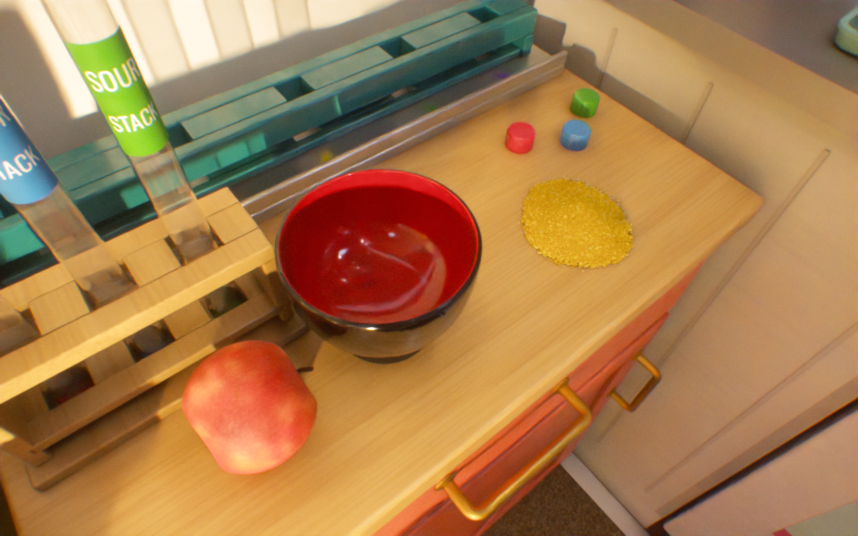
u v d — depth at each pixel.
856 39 0.424
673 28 0.492
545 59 0.547
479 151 0.497
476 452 0.427
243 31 0.462
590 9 0.575
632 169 0.491
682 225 0.452
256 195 0.417
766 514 0.719
